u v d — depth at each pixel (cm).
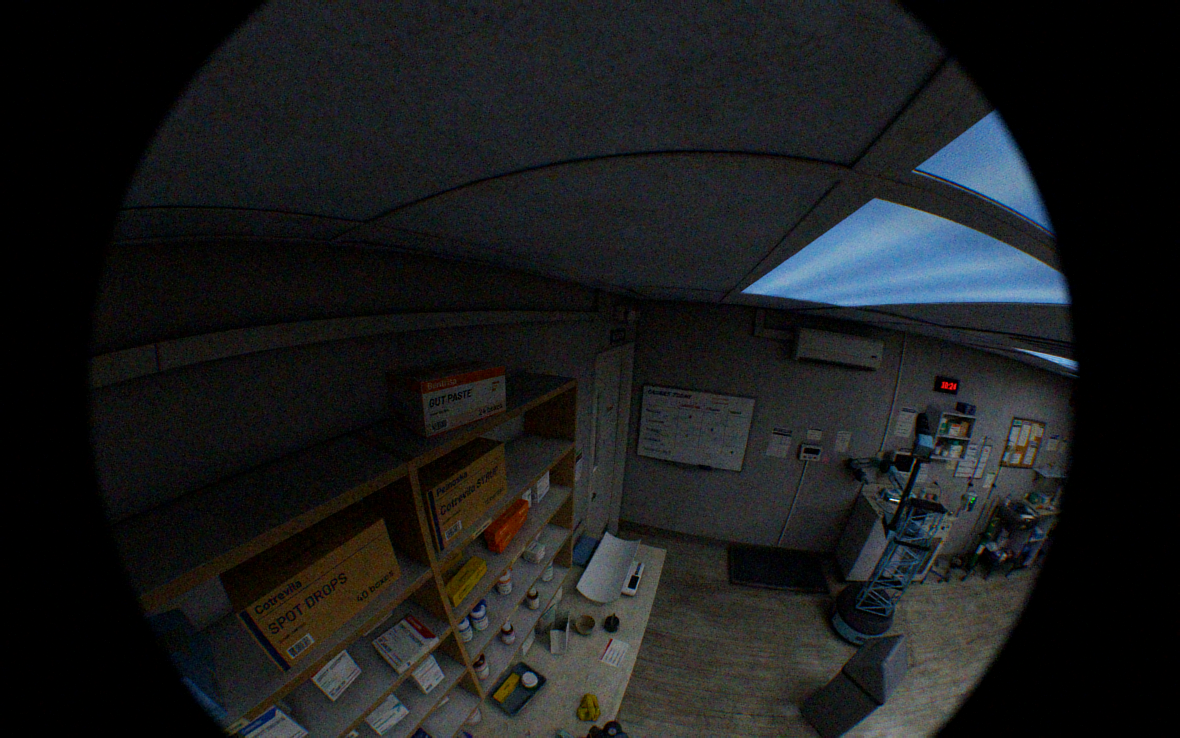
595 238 55.4
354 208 30.4
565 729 77.1
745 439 272.2
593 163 23.6
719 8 6.4
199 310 23.7
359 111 12.7
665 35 8.8
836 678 96.8
